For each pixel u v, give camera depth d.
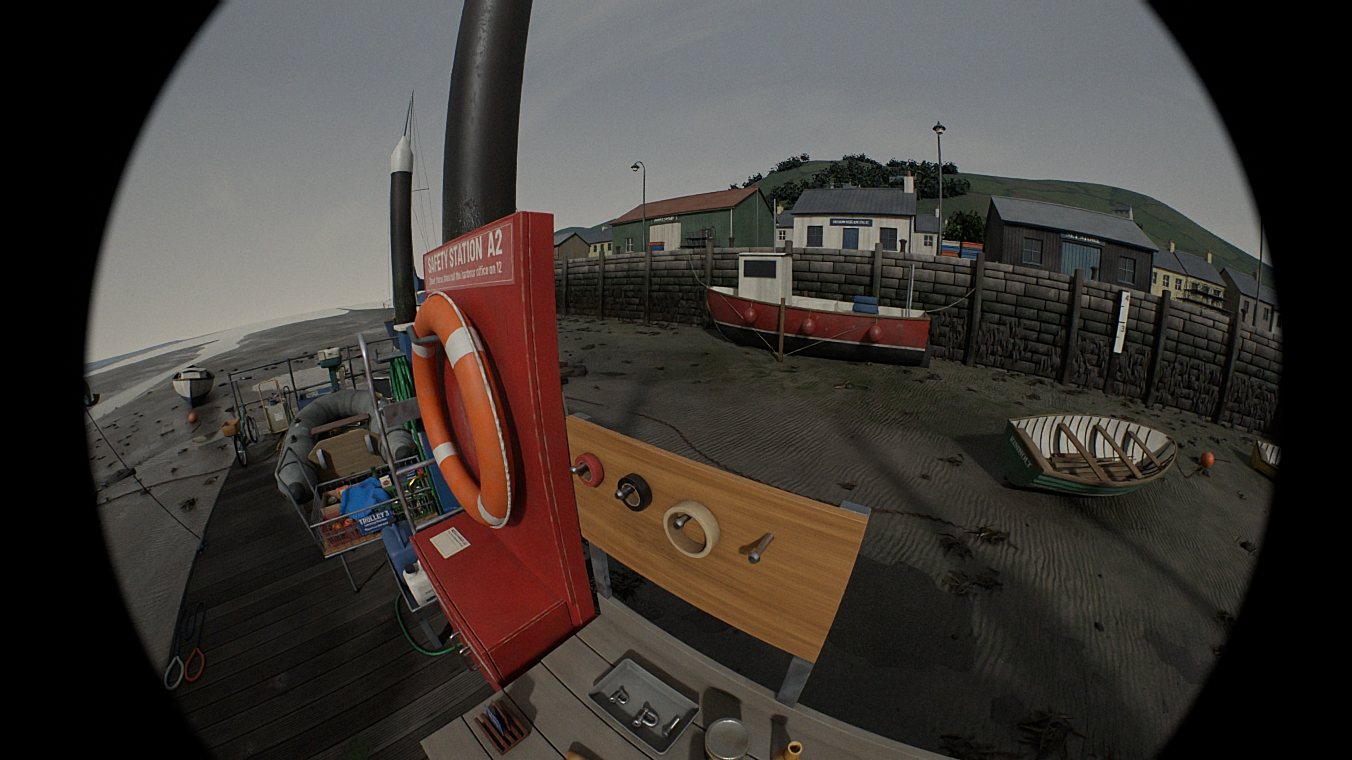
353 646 1.145
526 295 0.634
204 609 0.781
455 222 1.392
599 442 0.631
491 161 1.371
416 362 0.953
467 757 0.420
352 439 2.186
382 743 0.752
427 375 0.987
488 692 1.161
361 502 1.678
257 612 1.018
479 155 1.326
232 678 0.586
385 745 0.750
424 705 1.001
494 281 0.690
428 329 0.810
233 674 0.609
